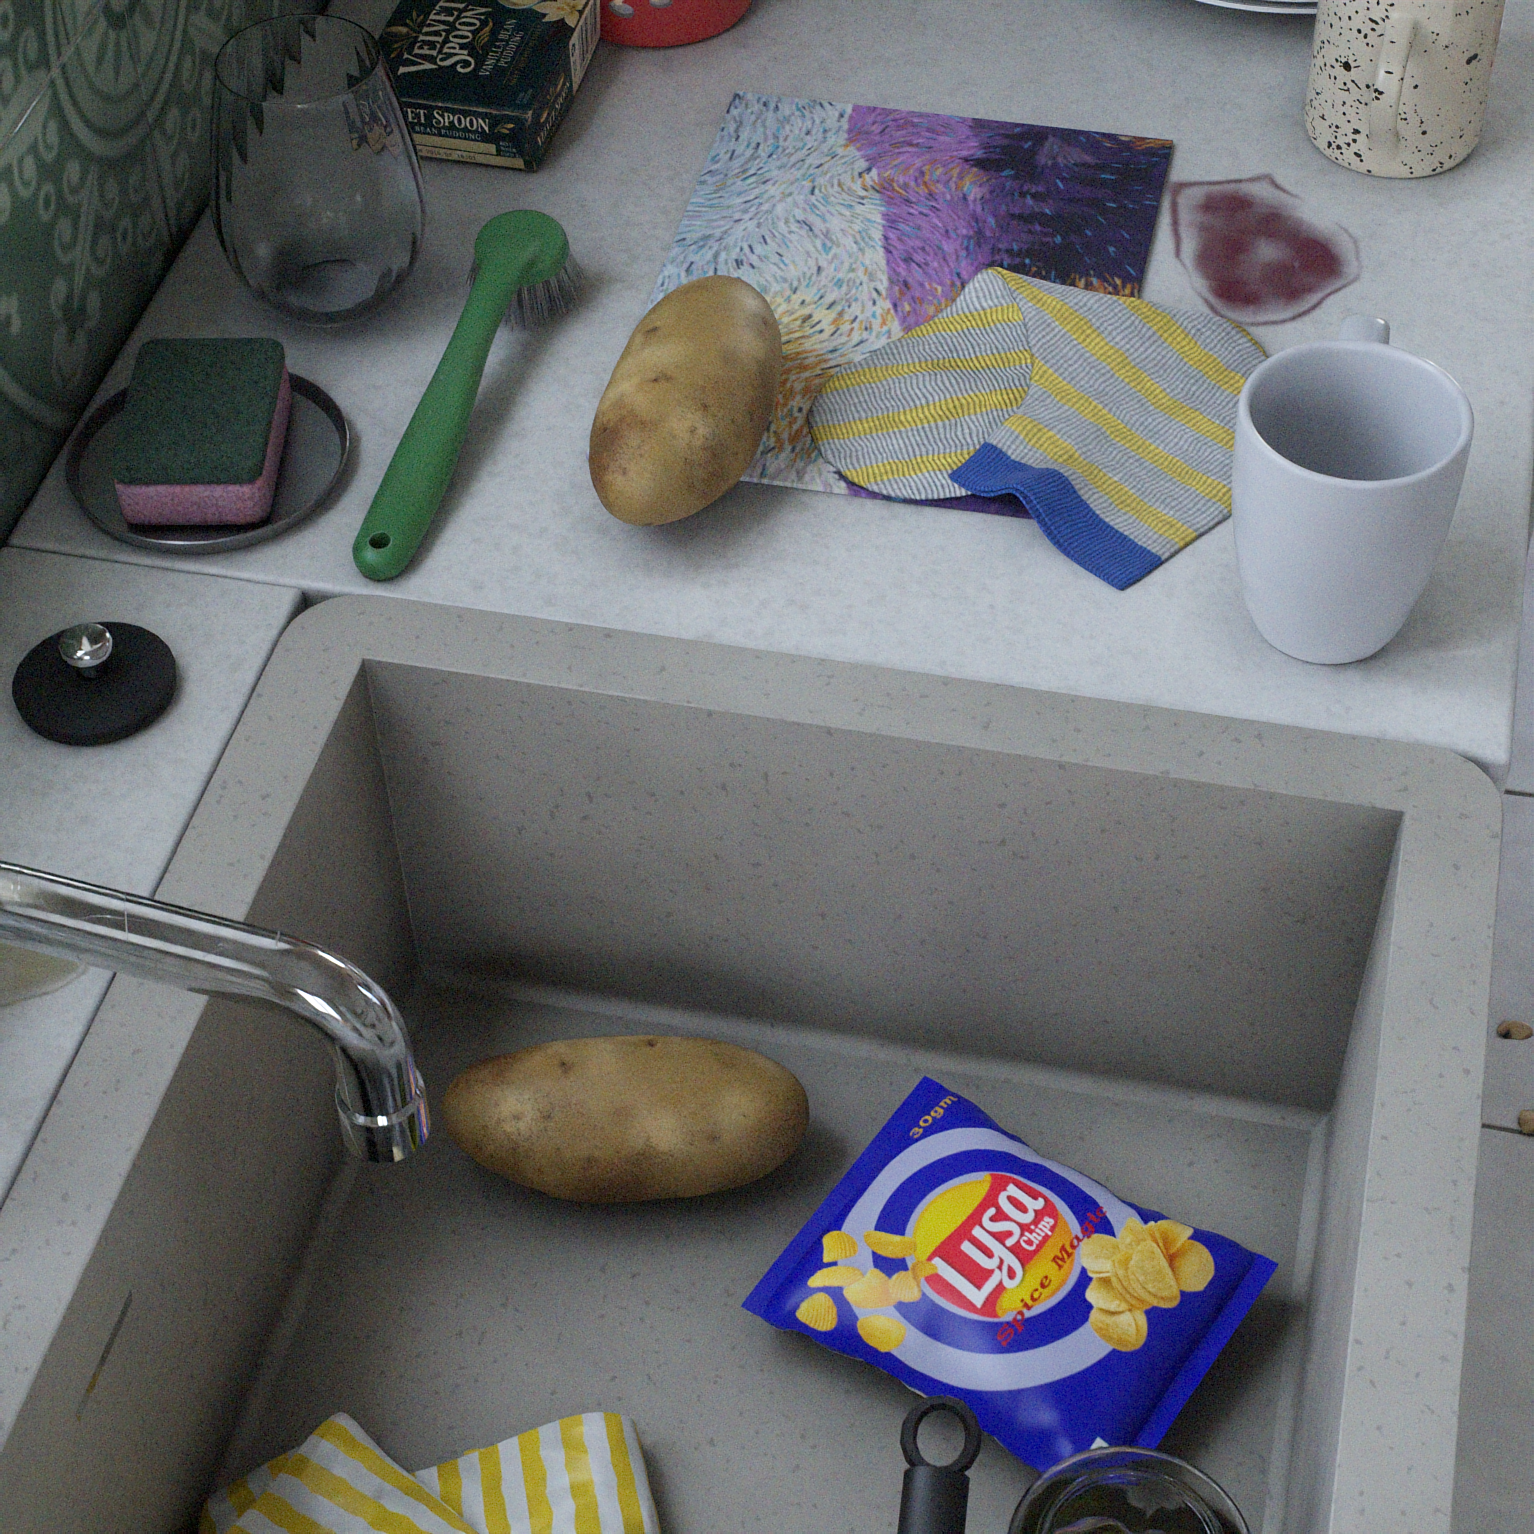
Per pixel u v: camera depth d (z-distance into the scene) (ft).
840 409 4.021
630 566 3.839
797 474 3.946
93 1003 3.349
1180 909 3.704
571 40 4.488
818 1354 3.681
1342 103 4.347
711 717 3.652
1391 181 4.397
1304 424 3.675
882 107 4.554
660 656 3.703
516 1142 3.730
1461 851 3.454
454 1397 3.648
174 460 3.829
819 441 3.976
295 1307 3.737
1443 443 3.585
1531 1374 6.389
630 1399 3.641
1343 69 4.311
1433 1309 3.021
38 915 2.588
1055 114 4.533
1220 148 4.463
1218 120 4.514
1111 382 4.034
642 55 4.665
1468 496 3.906
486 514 3.915
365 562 3.802
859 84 4.598
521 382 4.105
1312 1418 3.327
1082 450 3.944
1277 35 4.673
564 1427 3.487
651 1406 3.634
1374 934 3.658
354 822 3.763
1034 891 3.740
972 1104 3.822
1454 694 3.652
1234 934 3.714
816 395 4.049
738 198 4.380
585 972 4.048
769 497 3.929
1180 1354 3.563
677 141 4.500
